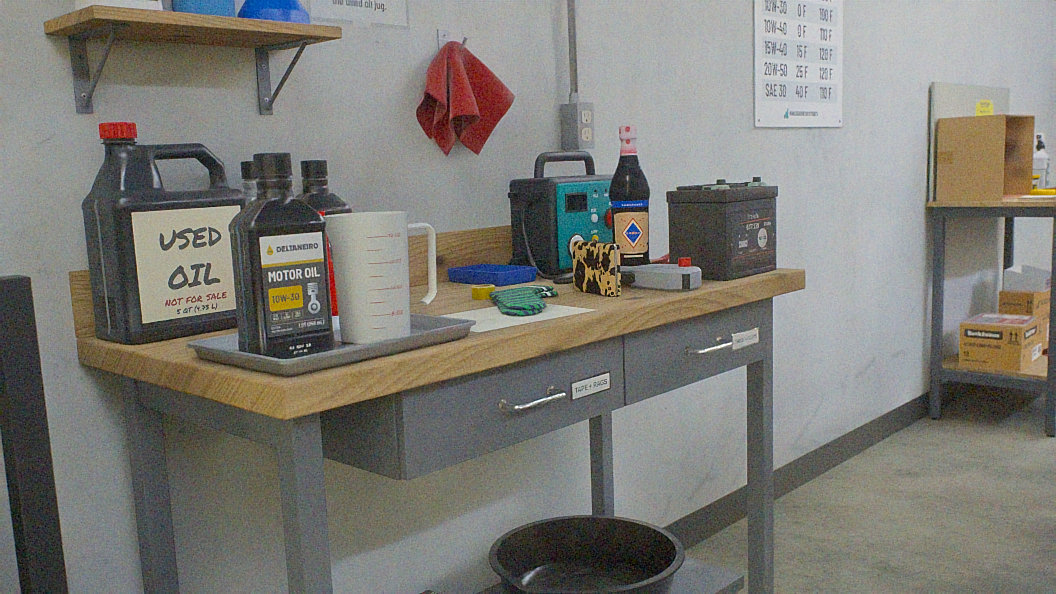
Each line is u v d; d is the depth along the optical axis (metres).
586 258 1.664
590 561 2.131
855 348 3.393
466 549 2.055
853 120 3.250
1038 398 4.118
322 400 1.080
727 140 2.687
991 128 3.559
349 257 1.230
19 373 0.933
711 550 2.670
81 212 1.419
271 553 1.701
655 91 2.426
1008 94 4.300
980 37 4.066
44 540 0.961
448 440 1.272
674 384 1.649
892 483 3.145
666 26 2.440
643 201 1.789
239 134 1.596
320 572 1.156
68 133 1.398
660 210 2.479
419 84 1.868
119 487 1.492
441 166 1.924
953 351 4.105
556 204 1.910
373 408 1.251
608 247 1.603
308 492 1.135
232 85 1.581
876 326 3.509
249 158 1.613
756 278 1.782
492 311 1.508
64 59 1.386
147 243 1.336
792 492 3.100
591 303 1.554
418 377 1.181
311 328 1.180
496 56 2.013
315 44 1.691
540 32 2.105
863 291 3.406
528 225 1.953
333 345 1.202
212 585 1.621
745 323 1.807
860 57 3.254
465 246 1.969
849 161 3.251
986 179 3.595
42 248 1.383
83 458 1.448
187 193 1.382
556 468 2.252
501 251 2.046
